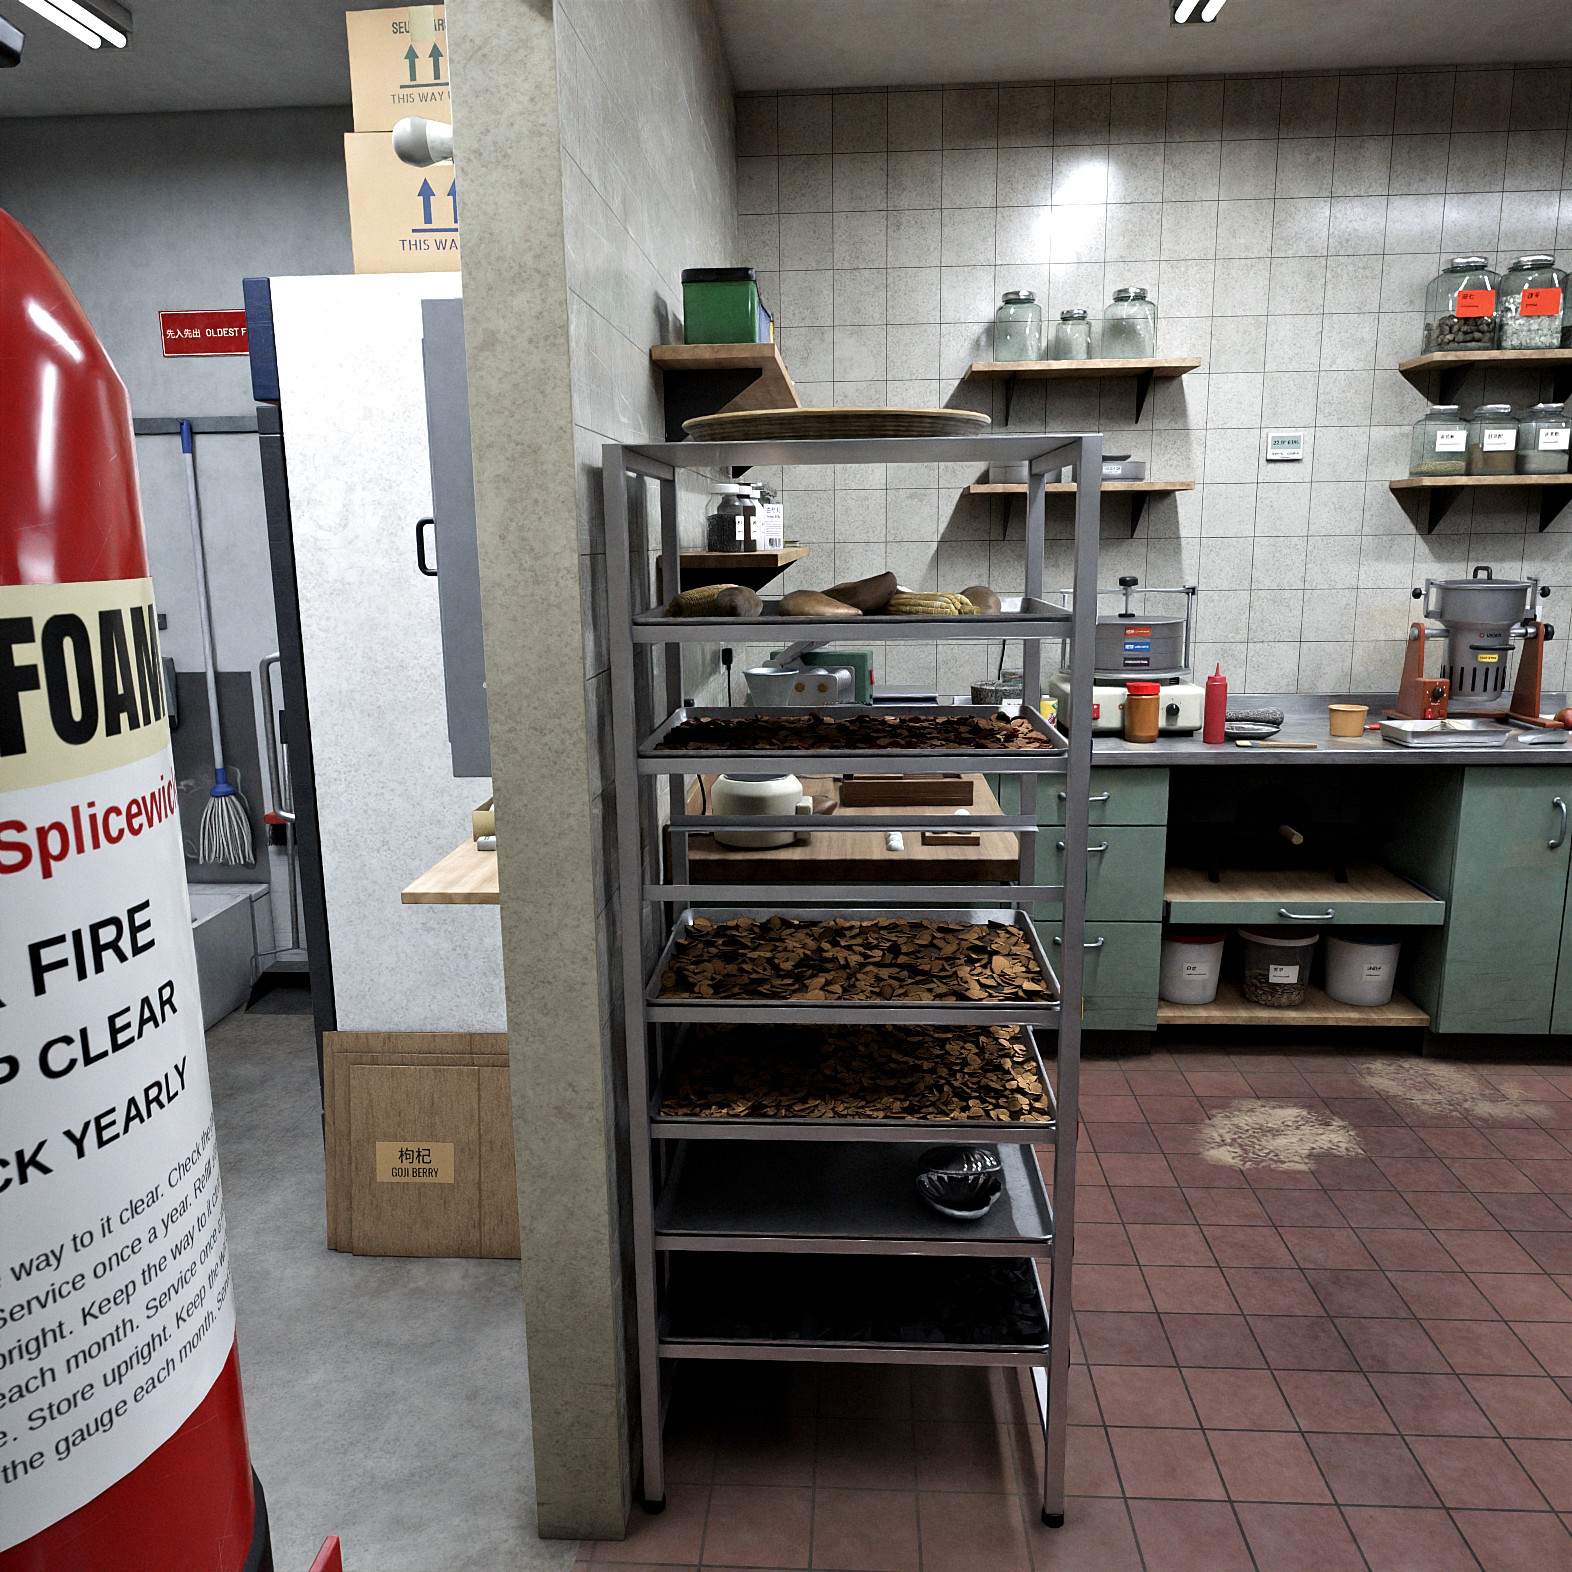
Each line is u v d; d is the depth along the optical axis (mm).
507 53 1393
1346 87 3400
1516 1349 2165
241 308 3693
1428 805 3325
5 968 253
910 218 3533
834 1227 1812
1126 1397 2059
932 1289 1931
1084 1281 2380
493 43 1392
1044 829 3226
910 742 1745
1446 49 3263
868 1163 1995
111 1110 277
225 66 3259
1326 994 3486
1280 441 3578
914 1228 1806
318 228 3635
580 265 1518
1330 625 3689
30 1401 266
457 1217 2483
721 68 3111
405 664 2351
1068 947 1619
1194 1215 2604
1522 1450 1928
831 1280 1954
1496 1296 2315
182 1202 303
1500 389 3530
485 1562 1745
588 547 1561
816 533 3724
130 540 285
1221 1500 1837
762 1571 1723
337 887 2448
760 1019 1691
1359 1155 2844
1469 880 3186
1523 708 3456
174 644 3911
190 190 3635
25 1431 266
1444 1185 2709
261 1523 352
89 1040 271
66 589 260
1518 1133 2936
